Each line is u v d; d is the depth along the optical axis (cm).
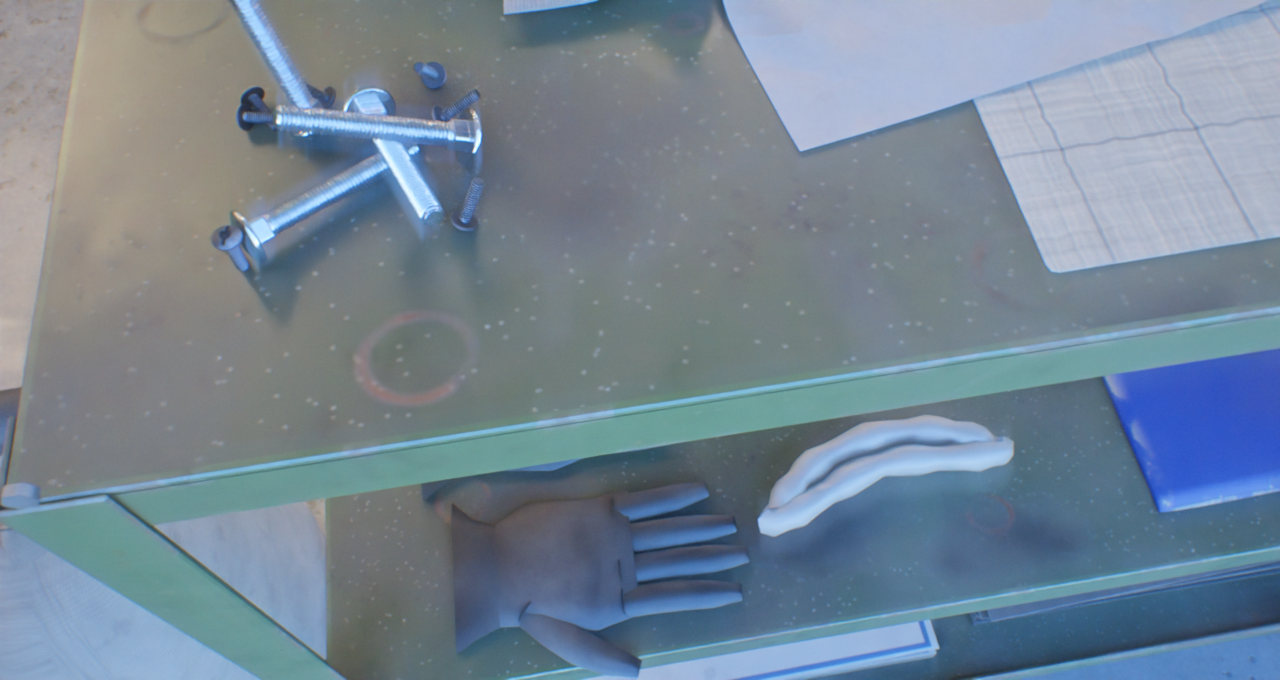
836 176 40.2
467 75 43.2
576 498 73.2
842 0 45.0
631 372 36.0
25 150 156.6
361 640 68.4
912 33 43.8
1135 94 41.9
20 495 31.8
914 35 43.8
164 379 36.2
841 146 41.0
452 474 37.5
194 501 35.9
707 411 36.4
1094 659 100.7
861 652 102.4
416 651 68.0
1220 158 40.2
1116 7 44.2
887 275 37.9
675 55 43.6
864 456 72.5
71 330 37.2
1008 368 37.5
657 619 68.9
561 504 72.0
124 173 40.8
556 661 67.6
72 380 36.2
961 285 37.6
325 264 38.5
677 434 37.7
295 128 36.3
